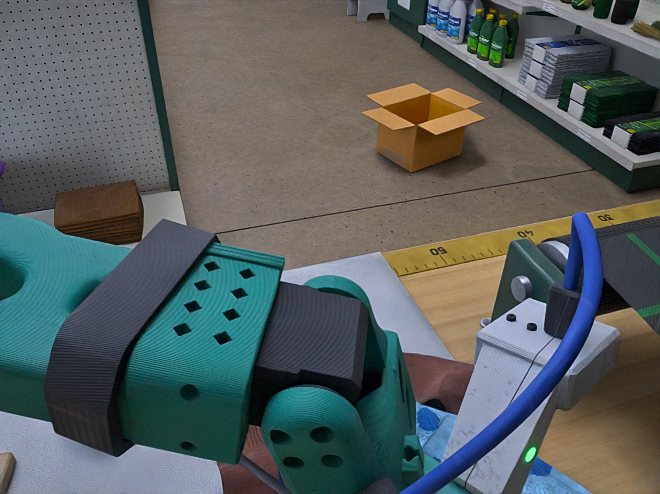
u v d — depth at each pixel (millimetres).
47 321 142
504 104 3029
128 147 1870
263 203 2226
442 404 403
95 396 127
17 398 138
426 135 2368
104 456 367
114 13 1625
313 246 2001
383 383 174
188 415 132
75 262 160
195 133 2728
